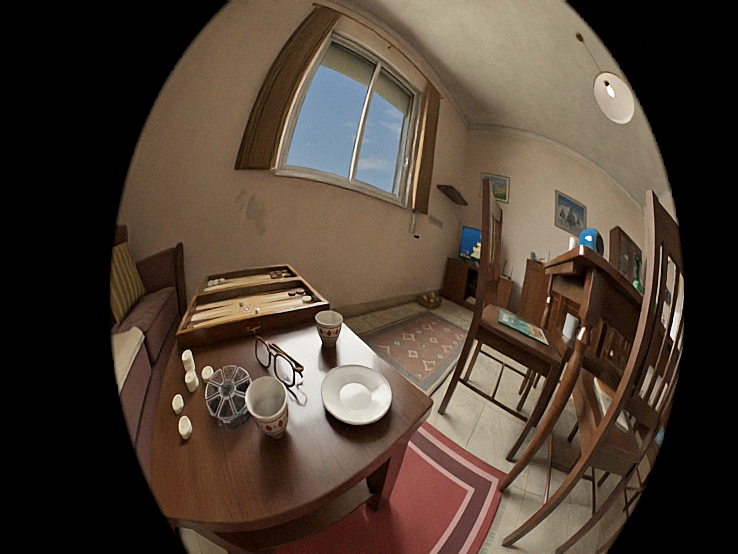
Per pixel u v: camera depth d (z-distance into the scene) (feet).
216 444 0.238
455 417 2.610
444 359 4.159
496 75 3.067
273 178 2.552
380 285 5.983
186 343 0.407
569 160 3.777
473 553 0.610
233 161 1.595
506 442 2.037
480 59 2.672
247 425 0.439
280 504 0.259
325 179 3.678
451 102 6.131
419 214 6.605
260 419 0.386
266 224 2.764
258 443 0.409
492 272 2.838
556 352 1.535
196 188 0.950
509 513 0.930
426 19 1.536
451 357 4.271
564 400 0.859
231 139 1.302
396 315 6.084
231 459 0.254
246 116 1.336
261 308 1.279
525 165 6.108
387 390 0.876
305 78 1.998
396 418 0.783
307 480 0.398
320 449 0.536
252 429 0.441
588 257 0.614
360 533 0.901
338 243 4.365
